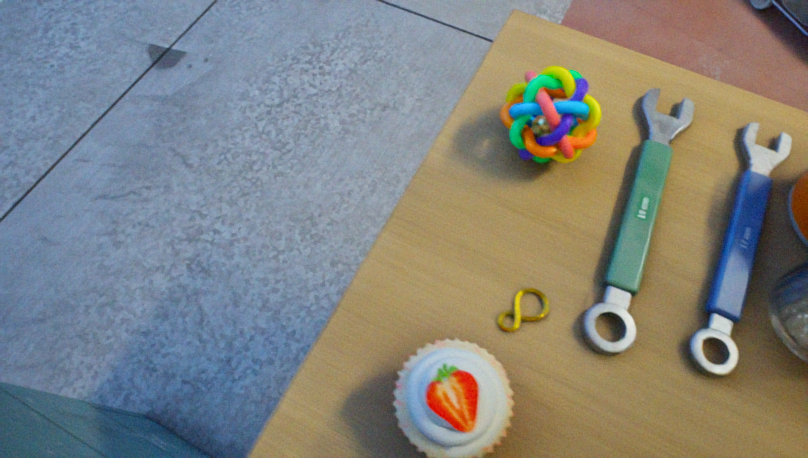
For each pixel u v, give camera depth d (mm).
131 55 1521
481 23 1598
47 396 753
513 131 374
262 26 1581
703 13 1632
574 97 360
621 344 335
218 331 1147
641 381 333
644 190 385
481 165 408
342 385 330
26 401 664
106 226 1262
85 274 1204
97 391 1085
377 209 1293
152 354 1122
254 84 1475
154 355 1121
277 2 1631
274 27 1580
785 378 335
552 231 382
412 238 378
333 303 1181
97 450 629
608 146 418
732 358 332
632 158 413
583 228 383
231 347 1131
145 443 812
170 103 1440
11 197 1296
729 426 321
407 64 1516
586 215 388
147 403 1075
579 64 458
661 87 447
